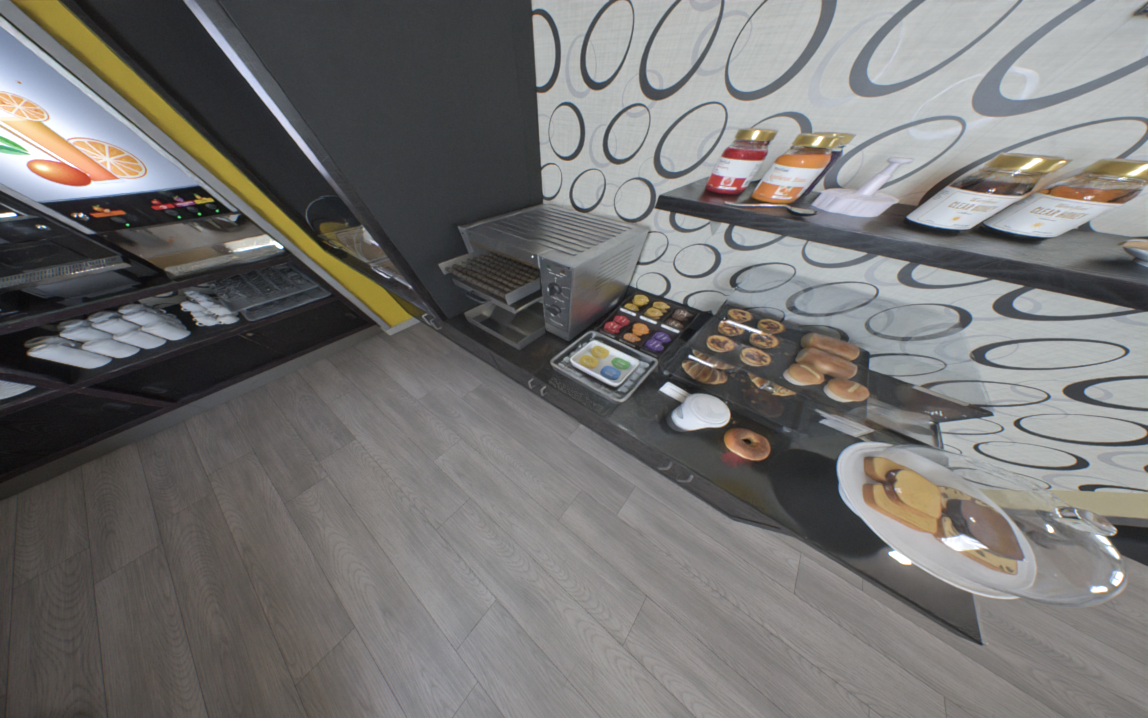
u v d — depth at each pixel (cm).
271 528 108.4
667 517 115.2
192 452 130.0
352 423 143.7
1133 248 27.7
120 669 81.2
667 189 64.3
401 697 78.9
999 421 61.0
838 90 39.5
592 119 62.0
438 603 93.7
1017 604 97.7
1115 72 28.6
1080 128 31.8
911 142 39.3
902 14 32.7
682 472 94.3
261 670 81.8
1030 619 94.9
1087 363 46.1
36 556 100.0
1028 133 33.8
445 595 95.3
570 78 58.3
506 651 86.0
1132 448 51.2
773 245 60.3
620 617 92.4
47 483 118.2
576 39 52.6
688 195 44.4
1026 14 28.9
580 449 136.6
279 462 127.6
